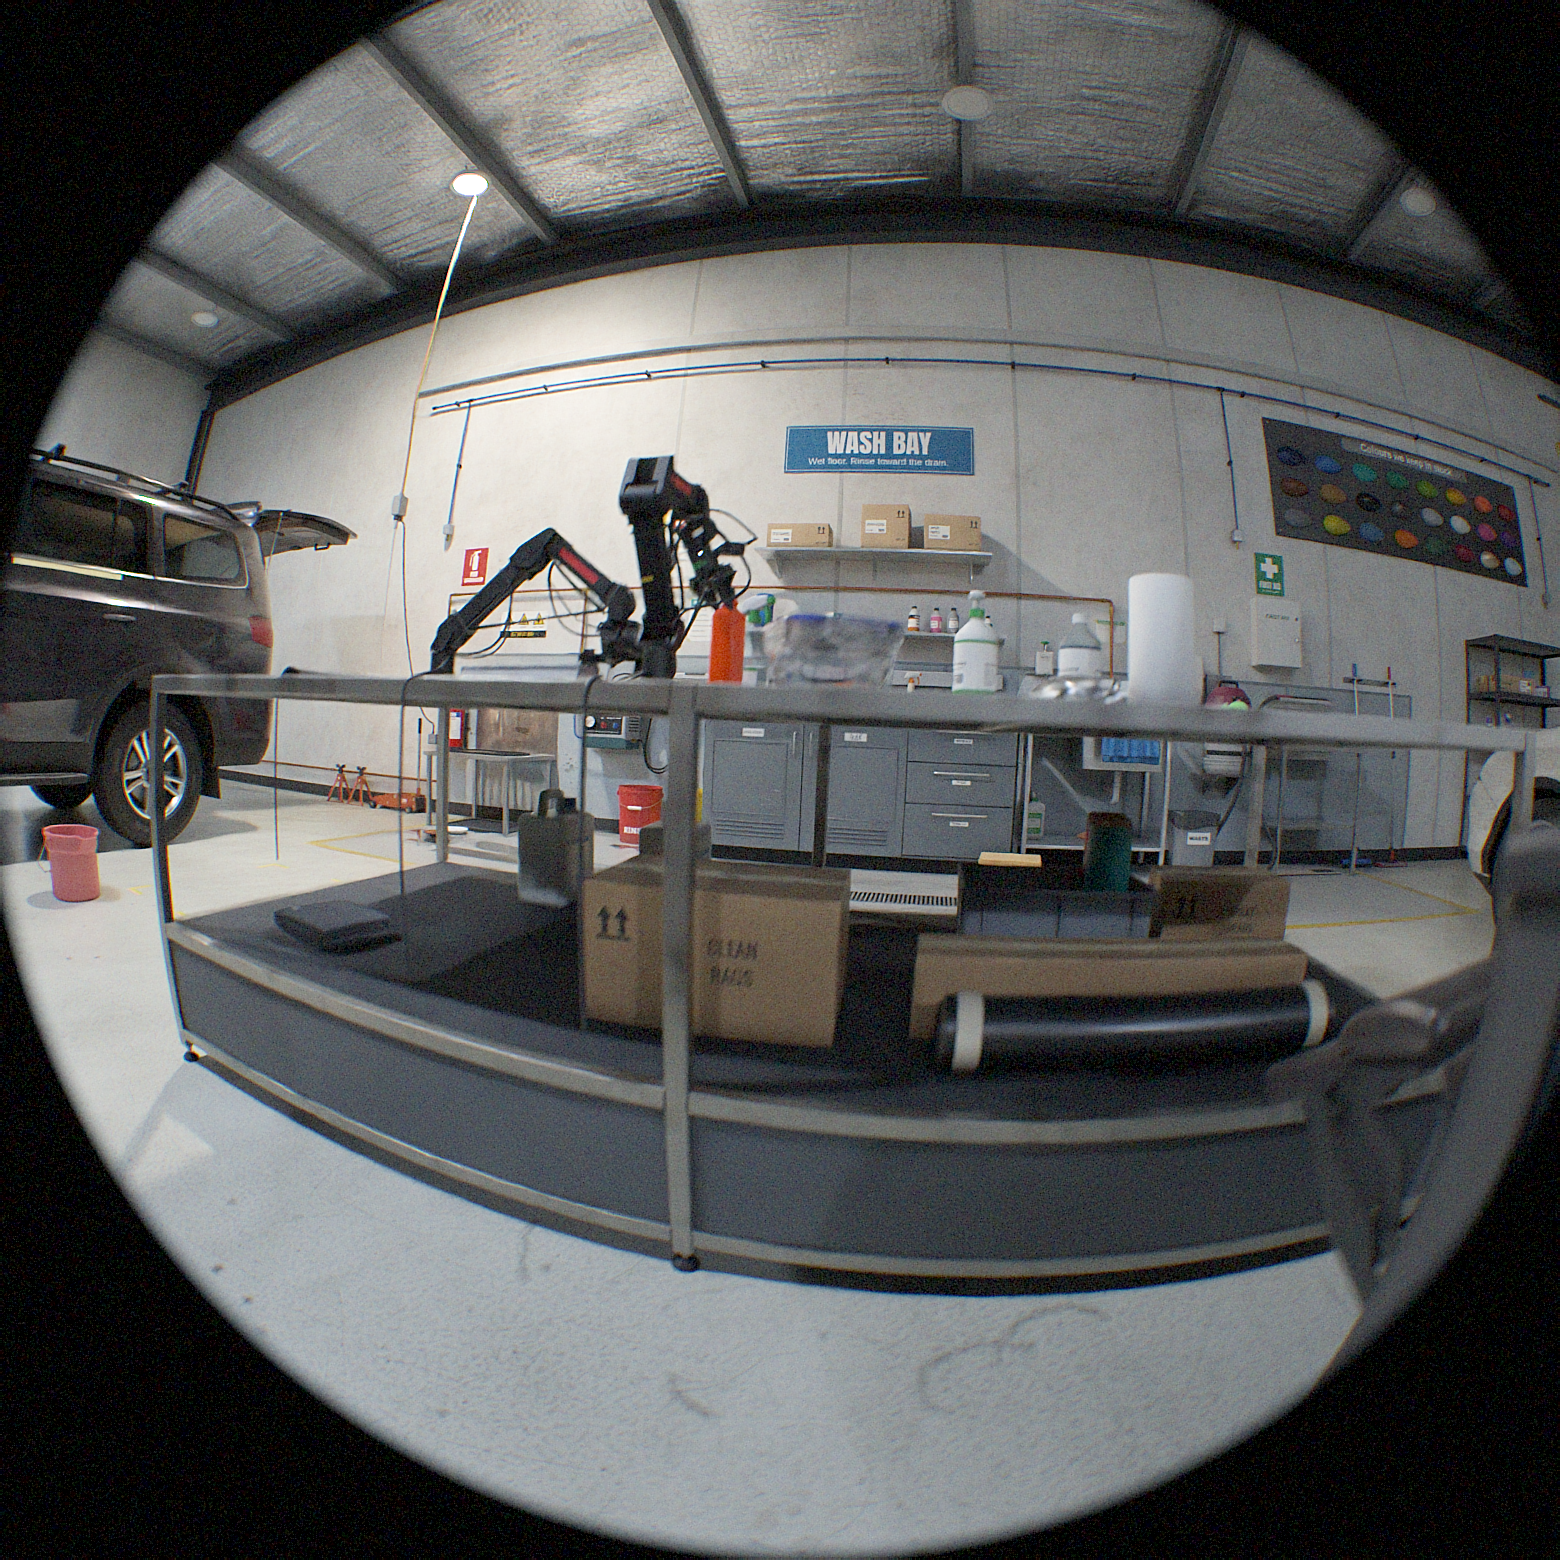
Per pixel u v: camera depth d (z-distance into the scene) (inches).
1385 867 161.64
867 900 146.52
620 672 206.79
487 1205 36.72
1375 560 172.09
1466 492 163.46
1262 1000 34.73
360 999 38.46
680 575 56.98
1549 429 153.13
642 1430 20.30
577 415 210.61
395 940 51.25
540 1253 33.04
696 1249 36.01
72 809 121.13
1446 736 27.71
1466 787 165.02
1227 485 180.44
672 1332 28.02
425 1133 36.71
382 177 149.99
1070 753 187.70
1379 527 170.83
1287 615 172.31
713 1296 31.58
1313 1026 33.28
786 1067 37.82
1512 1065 7.88
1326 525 173.46
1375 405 169.72
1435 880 137.78
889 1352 27.25
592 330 210.64
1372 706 172.53
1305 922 112.74
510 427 214.50
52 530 105.31
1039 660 185.58
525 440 213.42
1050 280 188.16
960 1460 18.87
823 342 198.79
